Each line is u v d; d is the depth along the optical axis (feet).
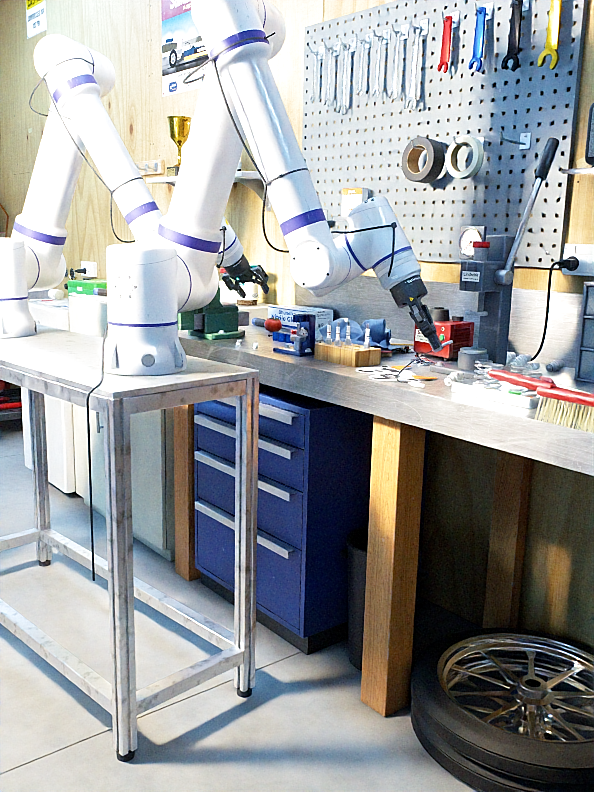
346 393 5.973
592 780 5.215
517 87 6.653
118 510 5.286
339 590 7.314
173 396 5.465
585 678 6.514
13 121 16.040
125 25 11.939
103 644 7.324
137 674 6.846
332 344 6.661
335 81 8.386
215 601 8.221
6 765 5.656
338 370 6.168
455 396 5.281
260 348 7.218
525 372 5.028
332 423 6.864
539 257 6.676
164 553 9.267
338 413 6.887
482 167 7.028
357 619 6.891
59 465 11.054
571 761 5.215
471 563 7.751
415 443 5.933
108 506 5.335
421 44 7.411
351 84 8.203
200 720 6.226
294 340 6.930
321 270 5.274
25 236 7.719
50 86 6.951
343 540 7.224
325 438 6.843
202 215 5.999
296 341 6.930
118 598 5.413
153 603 7.332
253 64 5.212
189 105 10.797
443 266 7.593
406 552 6.102
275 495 7.207
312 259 5.279
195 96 10.654
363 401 5.833
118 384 5.338
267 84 5.243
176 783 5.514
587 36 6.177
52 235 7.774
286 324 8.800
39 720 6.179
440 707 5.747
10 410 14.213
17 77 15.595
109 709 5.738
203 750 5.869
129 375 5.651
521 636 6.782
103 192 13.185
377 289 8.238
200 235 6.012
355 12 8.037
